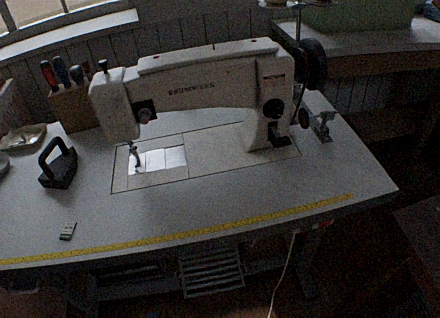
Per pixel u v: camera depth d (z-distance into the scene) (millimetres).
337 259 1244
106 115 547
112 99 526
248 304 1145
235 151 711
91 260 524
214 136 762
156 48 1253
